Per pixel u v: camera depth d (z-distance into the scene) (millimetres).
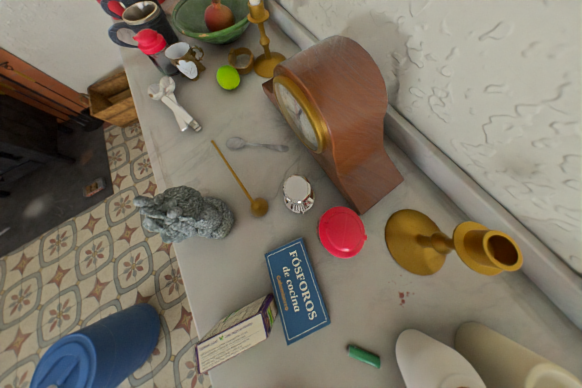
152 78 531
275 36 581
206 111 467
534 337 259
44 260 1162
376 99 247
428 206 340
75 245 1190
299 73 231
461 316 273
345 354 263
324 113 223
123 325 835
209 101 481
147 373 912
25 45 1212
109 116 1423
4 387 920
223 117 456
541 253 253
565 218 225
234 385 256
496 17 187
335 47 249
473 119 256
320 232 249
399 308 281
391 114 364
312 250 321
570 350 251
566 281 241
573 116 178
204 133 439
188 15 560
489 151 260
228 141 419
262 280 306
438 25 234
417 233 303
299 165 390
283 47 556
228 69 456
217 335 226
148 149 429
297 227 338
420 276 296
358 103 237
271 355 267
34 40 1217
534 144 214
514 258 172
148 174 1375
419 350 214
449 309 277
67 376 682
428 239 270
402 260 301
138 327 874
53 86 1427
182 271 319
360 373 254
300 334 259
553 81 177
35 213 1293
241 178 385
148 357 920
